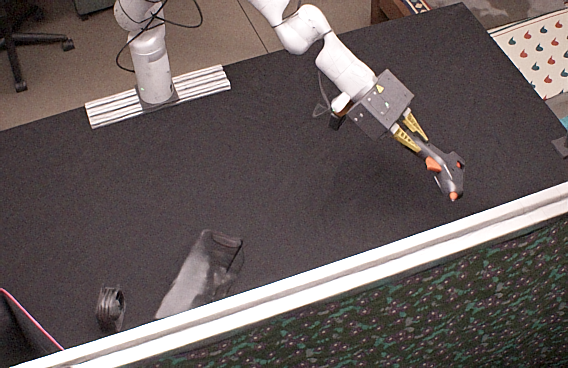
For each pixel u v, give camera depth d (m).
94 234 2.022
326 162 2.143
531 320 1.151
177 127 2.242
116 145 2.209
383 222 2.014
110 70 3.672
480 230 0.989
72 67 3.697
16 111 3.532
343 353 1.018
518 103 2.255
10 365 1.723
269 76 2.356
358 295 0.929
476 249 0.972
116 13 2.056
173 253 1.978
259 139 2.202
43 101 3.564
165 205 2.072
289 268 1.939
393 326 1.006
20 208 2.082
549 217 0.986
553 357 1.277
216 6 3.931
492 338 1.141
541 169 2.102
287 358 0.980
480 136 2.182
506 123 2.209
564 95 2.842
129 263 1.963
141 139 2.219
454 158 1.844
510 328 1.137
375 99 1.760
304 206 2.054
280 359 0.974
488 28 3.088
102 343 0.898
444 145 2.166
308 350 0.985
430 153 1.816
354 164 2.135
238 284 1.916
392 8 3.285
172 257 1.970
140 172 2.144
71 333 1.844
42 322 1.865
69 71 3.681
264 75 2.359
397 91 1.798
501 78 2.320
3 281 1.940
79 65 3.704
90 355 0.892
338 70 1.758
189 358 0.896
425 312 1.009
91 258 1.976
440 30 2.460
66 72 3.678
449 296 1.005
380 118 1.747
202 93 2.302
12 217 2.064
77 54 3.753
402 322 1.007
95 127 2.248
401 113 1.806
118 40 3.802
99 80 3.633
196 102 2.300
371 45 2.426
